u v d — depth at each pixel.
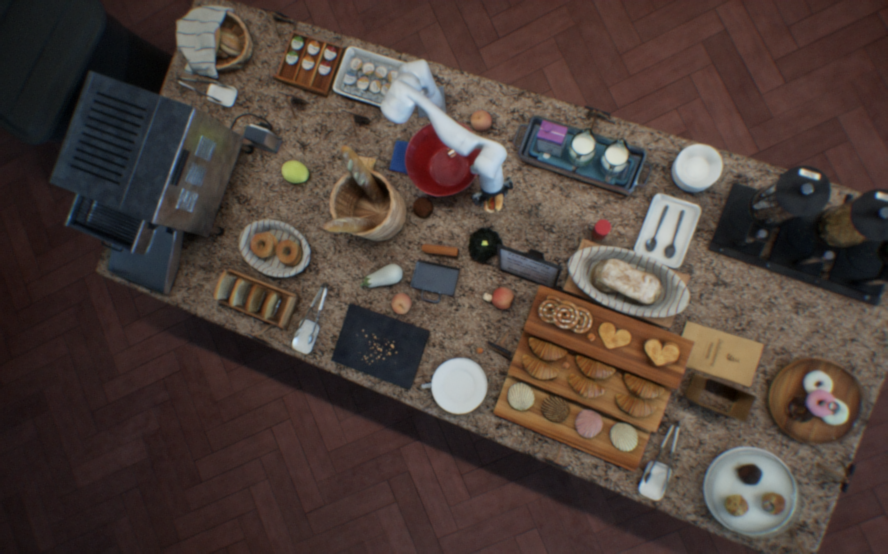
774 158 3.197
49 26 2.622
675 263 2.375
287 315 2.611
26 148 4.032
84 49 2.642
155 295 2.788
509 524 3.349
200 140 2.333
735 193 2.345
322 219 2.660
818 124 3.167
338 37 2.688
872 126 3.120
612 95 3.363
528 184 2.506
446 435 3.436
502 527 3.355
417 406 2.546
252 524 3.617
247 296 2.684
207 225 2.577
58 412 3.890
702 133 3.268
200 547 3.670
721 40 3.274
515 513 3.346
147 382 3.787
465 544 3.386
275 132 2.720
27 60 2.640
